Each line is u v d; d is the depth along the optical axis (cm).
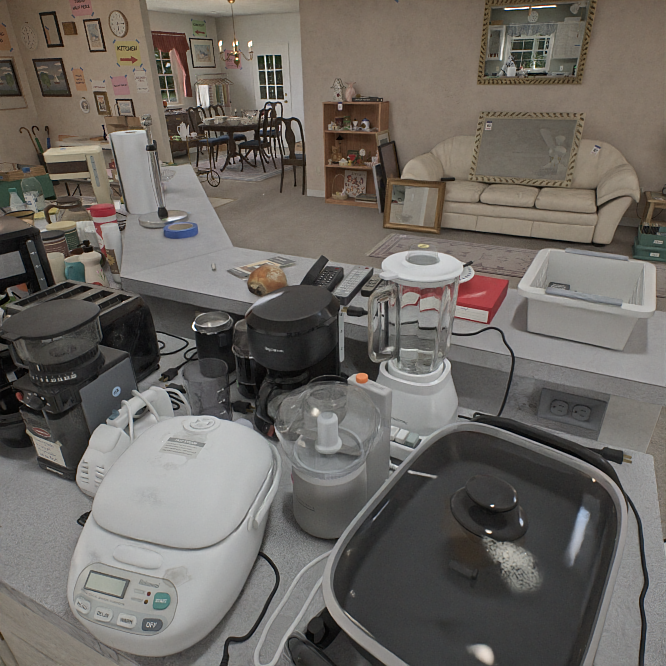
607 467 76.8
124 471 65.3
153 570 58.9
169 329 138.0
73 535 78.7
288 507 82.9
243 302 117.9
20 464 93.2
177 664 61.3
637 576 70.7
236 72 1099.9
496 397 101.8
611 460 90.8
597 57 486.2
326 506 73.1
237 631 64.7
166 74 984.6
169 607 56.6
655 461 218.6
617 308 88.0
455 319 107.3
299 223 567.7
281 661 61.4
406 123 592.4
